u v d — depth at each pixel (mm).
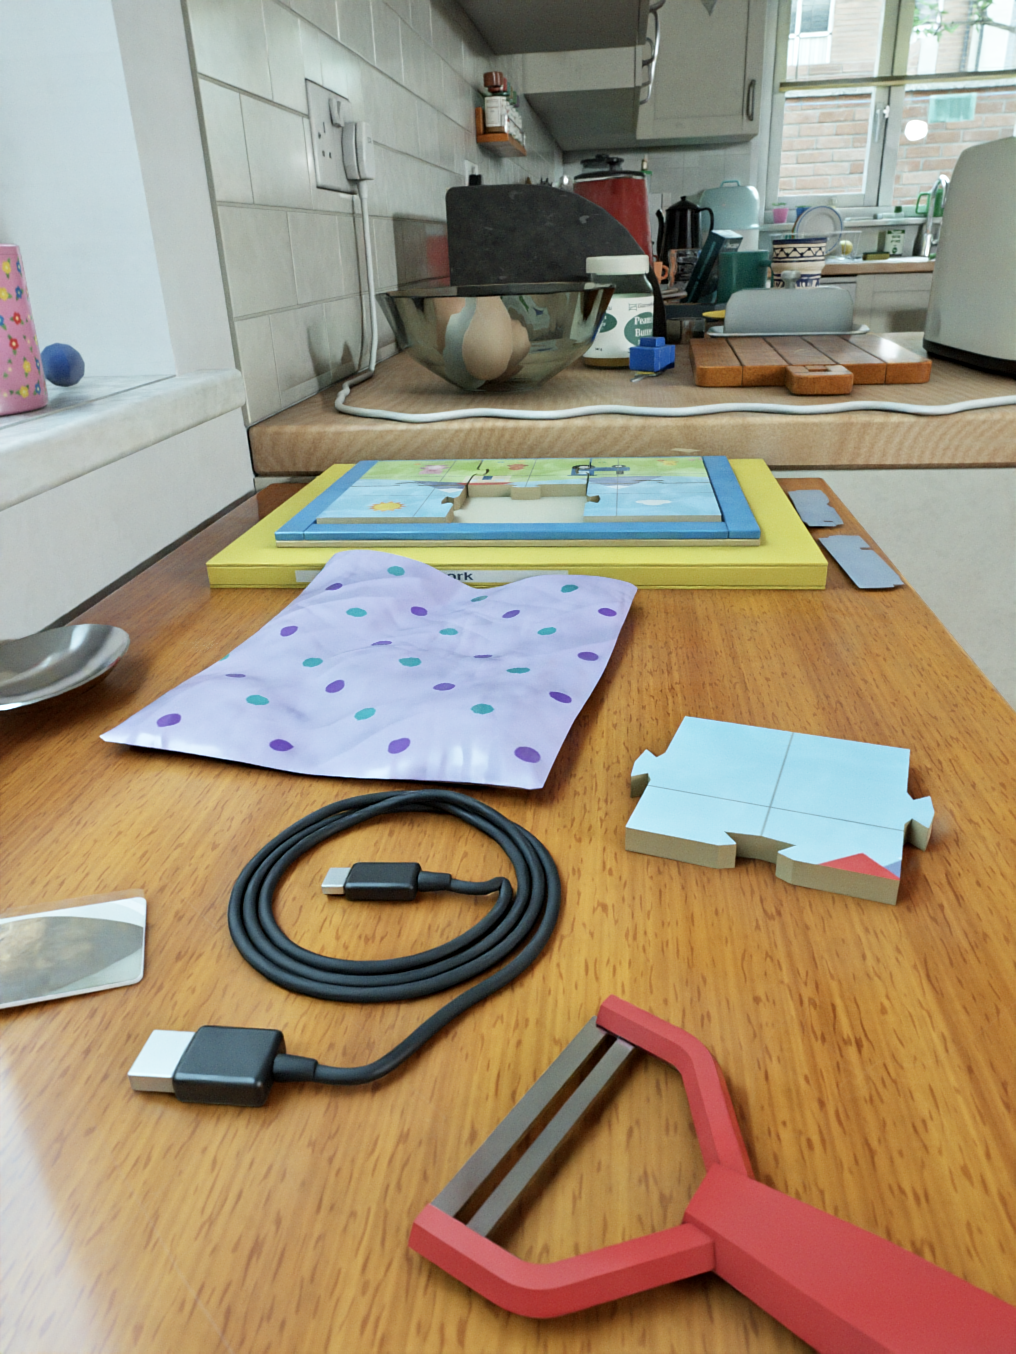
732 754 307
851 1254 153
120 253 595
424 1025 211
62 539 498
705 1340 152
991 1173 177
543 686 352
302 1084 202
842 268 3838
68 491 503
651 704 361
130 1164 186
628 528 499
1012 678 752
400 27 1198
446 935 244
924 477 695
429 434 721
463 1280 157
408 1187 179
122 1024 220
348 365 991
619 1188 177
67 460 442
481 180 1715
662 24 3808
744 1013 216
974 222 857
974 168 861
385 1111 195
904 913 245
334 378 944
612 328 954
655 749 329
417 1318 157
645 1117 191
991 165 828
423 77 1336
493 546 507
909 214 4366
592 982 227
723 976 227
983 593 726
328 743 335
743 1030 211
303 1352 153
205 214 662
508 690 345
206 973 234
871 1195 174
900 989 221
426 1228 162
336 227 943
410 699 348
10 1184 183
